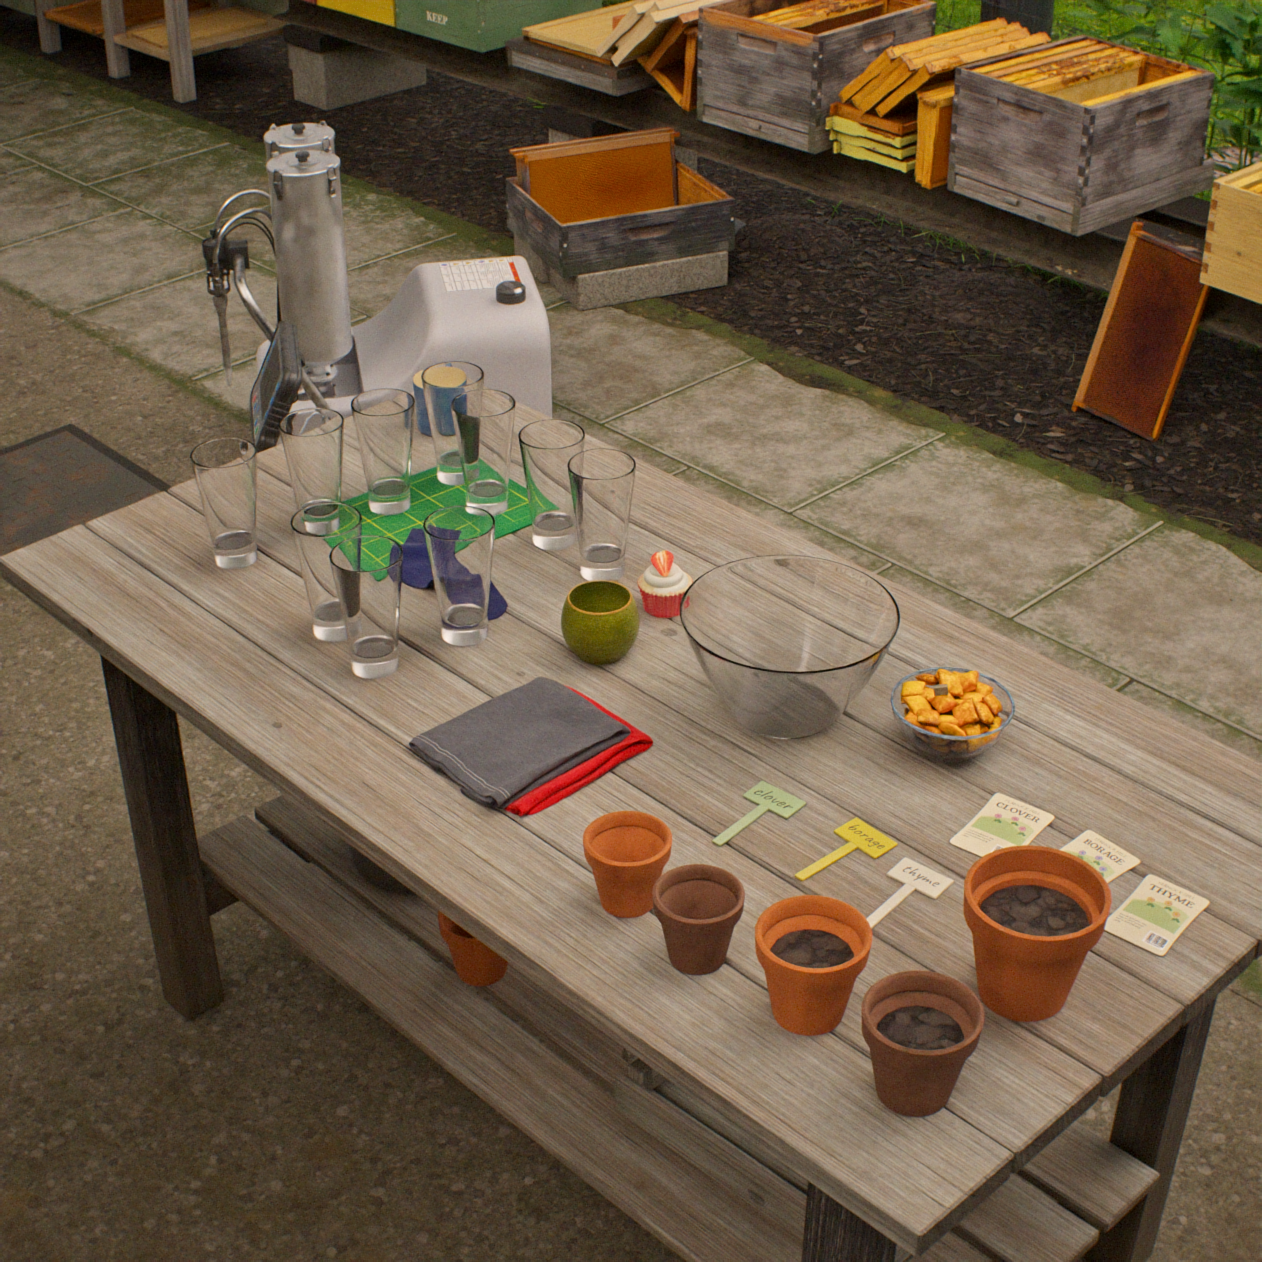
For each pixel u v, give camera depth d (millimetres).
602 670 2384
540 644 2433
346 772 2211
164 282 5426
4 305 5306
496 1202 2672
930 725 2186
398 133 6500
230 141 6449
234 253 4181
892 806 2158
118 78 7098
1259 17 4708
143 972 3061
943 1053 1696
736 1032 1863
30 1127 2776
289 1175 2710
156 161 6295
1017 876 1900
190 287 5388
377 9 6133
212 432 4637
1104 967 1935
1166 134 4646
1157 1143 2394
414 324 4421
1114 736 2267
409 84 6907
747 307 5251
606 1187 2377
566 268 5153
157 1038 2937
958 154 4761
